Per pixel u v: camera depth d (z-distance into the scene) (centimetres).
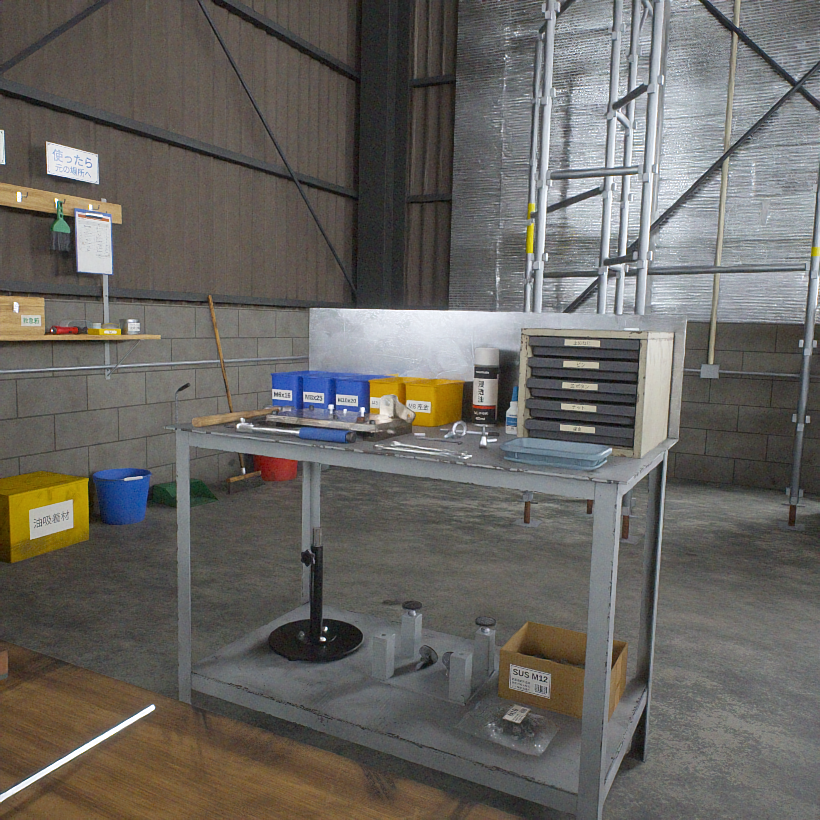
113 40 420.2
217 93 495.8
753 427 541.1
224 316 502.1
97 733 49.0
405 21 635.1
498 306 622.3
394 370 224.7
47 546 350.4
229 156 496.3
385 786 44.3
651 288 564.8
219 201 504.6
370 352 228.0
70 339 362.3
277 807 42.1
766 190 523.2
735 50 521.0
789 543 401.0
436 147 647.7
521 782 152.3
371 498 476.1
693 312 552.7
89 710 51.8
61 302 391.3
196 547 364.9
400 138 647.4
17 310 339.8
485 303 627.4
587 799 145.6
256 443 176.0
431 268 660.5
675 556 372.3
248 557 352.0
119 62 425.1
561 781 151.3
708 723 214.8
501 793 180.0
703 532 418.1
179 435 186.5
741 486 545.3
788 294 522.9
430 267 660.4
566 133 583.3
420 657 204.1
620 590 321.8
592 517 442.4
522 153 600.9
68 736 48.6
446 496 487.5
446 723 172.0
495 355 199.7
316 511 240.3
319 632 210.2
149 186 448.2
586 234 583.5
